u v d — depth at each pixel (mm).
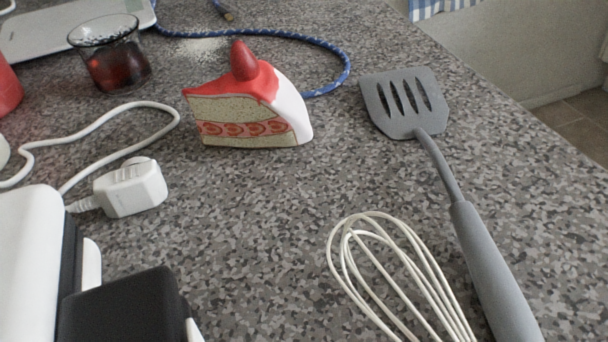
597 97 1878
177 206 387
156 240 361
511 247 317
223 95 393
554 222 329
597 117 1786
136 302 237
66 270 275
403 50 534
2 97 522
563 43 1715
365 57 533
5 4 822
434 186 369
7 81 528
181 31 647
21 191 281
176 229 367
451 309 244
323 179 390
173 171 421
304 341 285
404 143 412
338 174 392
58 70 602
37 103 544
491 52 1629
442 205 353
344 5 646
